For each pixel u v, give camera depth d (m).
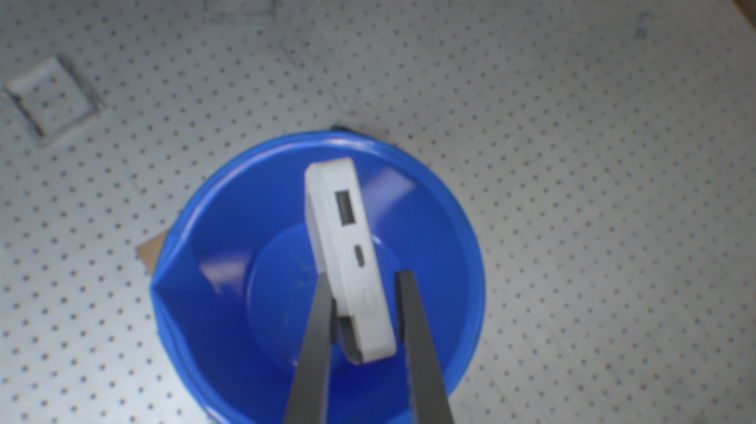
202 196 0.422
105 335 0.646
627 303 0.727
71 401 0.628
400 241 0.624
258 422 0.401
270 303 0.664
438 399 0.136
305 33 0.752
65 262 0.657
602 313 0.721
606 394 0.700
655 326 0.725
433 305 0.542
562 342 0.707
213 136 0.709
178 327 0.405
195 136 0.706
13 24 0.708
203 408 0.392
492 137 0.753
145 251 0.666
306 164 0.481
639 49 0.808
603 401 0.698
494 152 0.749
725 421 0.710
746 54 0.827
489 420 0.677
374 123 0.738
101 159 0.687
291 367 0.652
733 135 0.797
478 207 0.731
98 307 0.651
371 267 0.178
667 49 0.813
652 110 0.790
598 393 0.699
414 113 0.749
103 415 0.632
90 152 0.687
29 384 0.627
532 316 0.709
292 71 0.739
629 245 0.744
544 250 0.729
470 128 0.752
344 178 0.181
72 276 0.655
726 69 0.822
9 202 0.669
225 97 0.721
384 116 0.741
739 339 0.735
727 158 0.788
